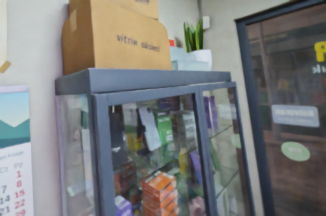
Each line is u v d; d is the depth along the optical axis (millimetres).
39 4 554
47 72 544
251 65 1147
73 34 477
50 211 502
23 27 515
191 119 733
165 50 589
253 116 1132
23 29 514
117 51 433
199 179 723
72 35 483
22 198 457
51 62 556
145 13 542
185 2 1230
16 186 452
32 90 510
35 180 487
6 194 436
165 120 687
